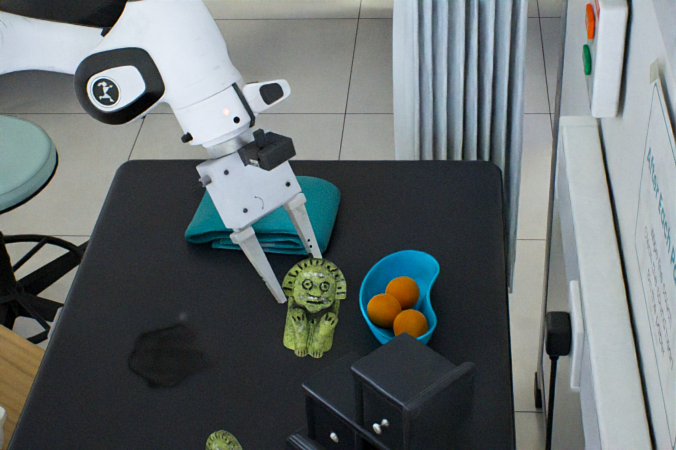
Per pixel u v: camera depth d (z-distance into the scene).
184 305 1.839
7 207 2.461
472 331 1.763
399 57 2.199
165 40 1.329
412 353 1.431
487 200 2.022
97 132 3.563
